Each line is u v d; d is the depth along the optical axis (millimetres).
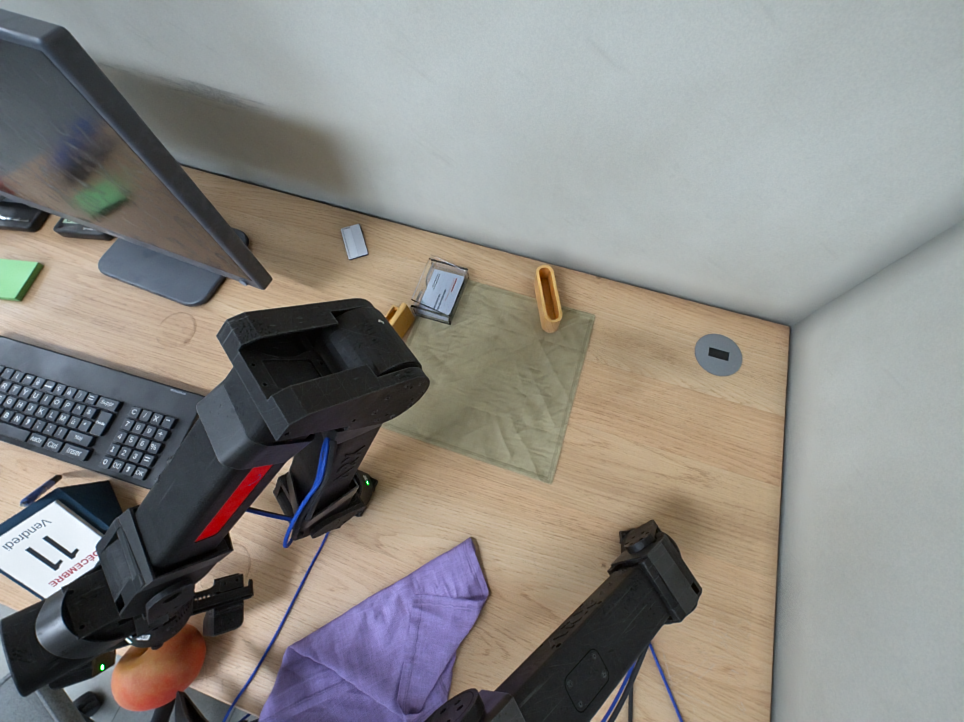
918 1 298
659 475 578
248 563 541
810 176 436
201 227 481
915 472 397
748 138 421
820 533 487
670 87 400
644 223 570
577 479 577
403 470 584
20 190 609
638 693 484
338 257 727
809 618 468
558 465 584
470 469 584
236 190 789
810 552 494
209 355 657
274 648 505
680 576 411
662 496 567
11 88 371
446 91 482
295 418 221
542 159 526
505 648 502
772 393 622
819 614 456
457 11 399
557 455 588
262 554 545
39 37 304
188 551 300
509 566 536
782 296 615
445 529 554
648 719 475
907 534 387
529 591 525
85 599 320
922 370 421
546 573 532
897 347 459
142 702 433
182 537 279
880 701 368
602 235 618
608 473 579
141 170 414
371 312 304
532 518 558
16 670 291
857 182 427
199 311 688
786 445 595
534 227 651
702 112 412
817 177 435
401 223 762
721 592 522
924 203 425
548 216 618
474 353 651
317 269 718
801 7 319
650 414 611
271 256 729
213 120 667
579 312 677
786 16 326
